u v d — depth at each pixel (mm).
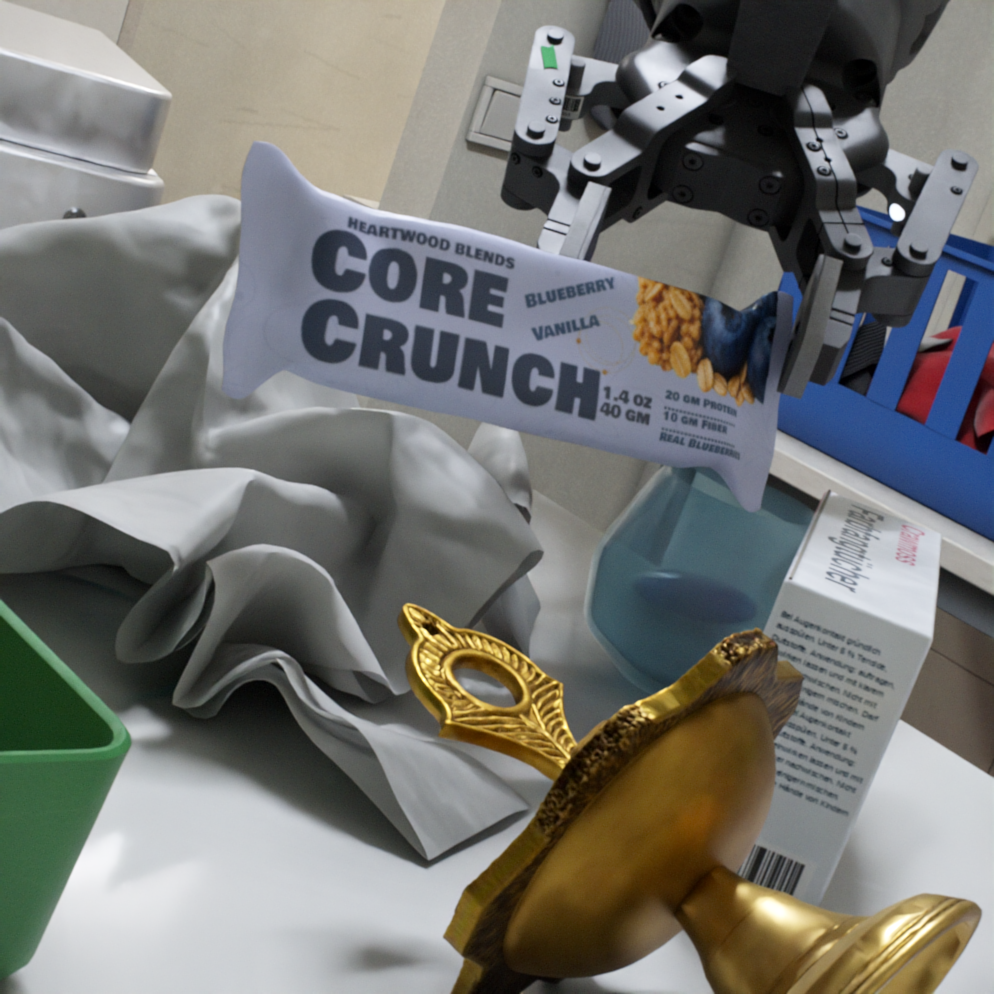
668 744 335
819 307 495
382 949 378
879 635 416
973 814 577
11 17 2244
